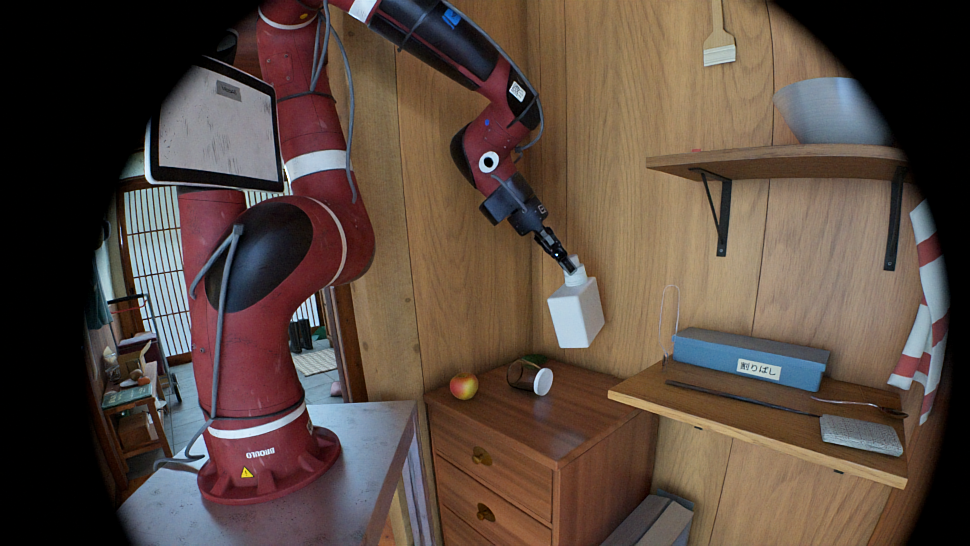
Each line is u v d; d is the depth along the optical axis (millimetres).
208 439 498
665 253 787
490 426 703
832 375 617
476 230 898
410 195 761
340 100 644
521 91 573
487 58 524
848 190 535
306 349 3975
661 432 895
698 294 759
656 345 852
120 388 1926
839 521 647
